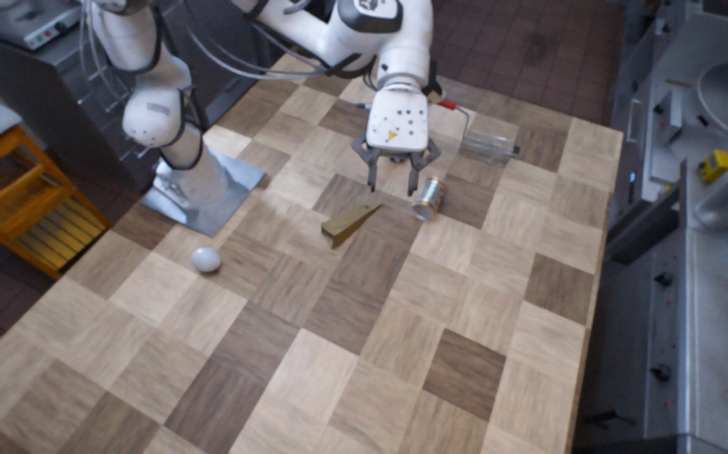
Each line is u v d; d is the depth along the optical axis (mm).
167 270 1073
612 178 1282
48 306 1011
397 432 868
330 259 1100
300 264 1090
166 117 878
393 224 1168
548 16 3375
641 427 1036
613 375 1264
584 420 1208
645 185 1592
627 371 1197
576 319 1018
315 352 960
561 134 1389
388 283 1064
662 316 1132
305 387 916
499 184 1259
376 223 1169
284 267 1084
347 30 641
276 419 878
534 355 966
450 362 953
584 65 3005
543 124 1415
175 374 926
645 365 1121
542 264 1104
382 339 980
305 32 728
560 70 2965
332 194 1225
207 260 1027
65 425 864
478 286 1064
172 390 907
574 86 2865
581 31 3258
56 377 918
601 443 1185
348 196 1222
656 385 1042
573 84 2877
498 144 1357
